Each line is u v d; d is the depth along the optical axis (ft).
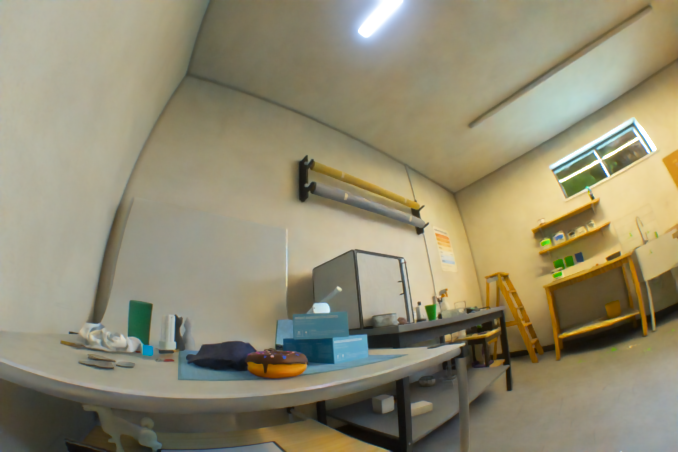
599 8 1.998
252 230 4.492
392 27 4.584
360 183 6.853
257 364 0.985
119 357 0.946
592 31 2.821
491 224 10.238
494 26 4.040
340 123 7.777
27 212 0.892
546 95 5.780
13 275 0.737
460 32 4.457
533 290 7.894
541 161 8.245
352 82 6.251
